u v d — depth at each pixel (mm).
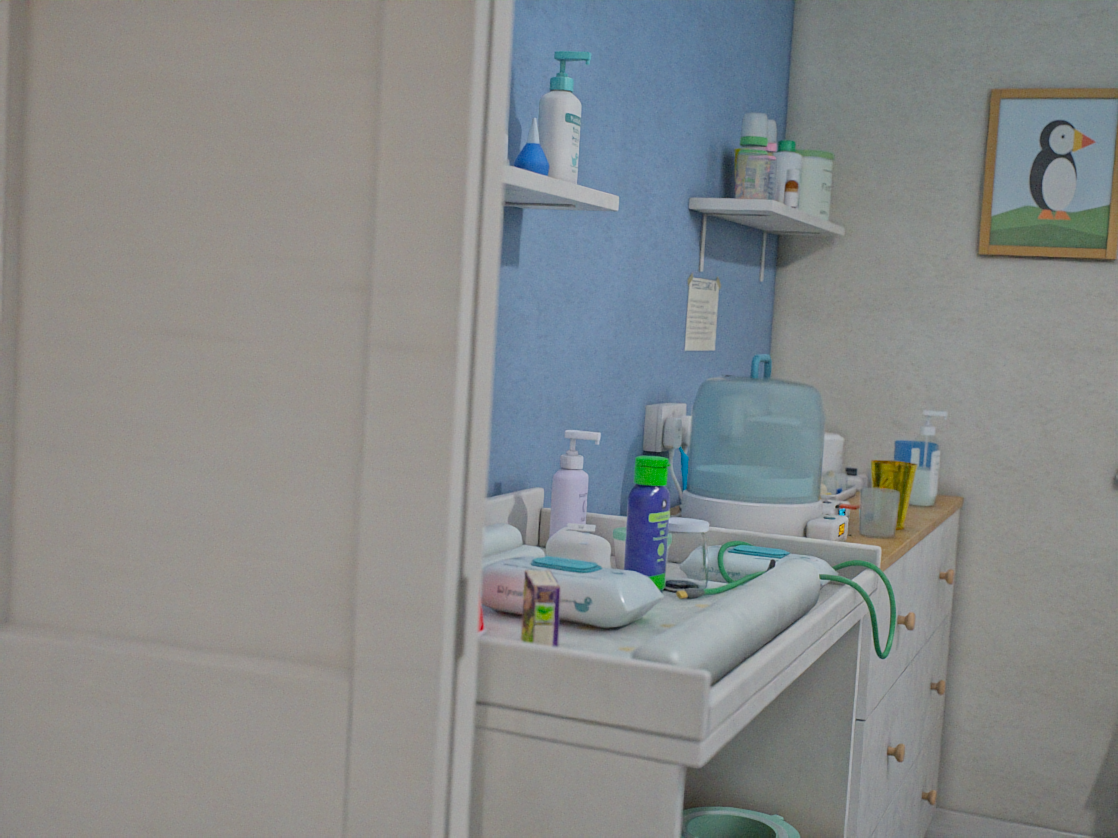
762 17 3232
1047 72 3275
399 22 1022
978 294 3355
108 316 1114
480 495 1079
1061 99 3252
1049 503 3316
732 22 3021
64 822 1139
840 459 3389
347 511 1065
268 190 1070
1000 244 3318
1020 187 3295
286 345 1072
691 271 2901
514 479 2171
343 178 1052
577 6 2245
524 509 2130
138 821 1119
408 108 1023
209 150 1082
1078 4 3243
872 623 1840
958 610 3405
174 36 1085
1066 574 3308
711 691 1282
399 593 1045
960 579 3400
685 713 1229
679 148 2766
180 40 1084
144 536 1116
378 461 1044
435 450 1031
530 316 2176
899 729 2756
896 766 2760
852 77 3444
